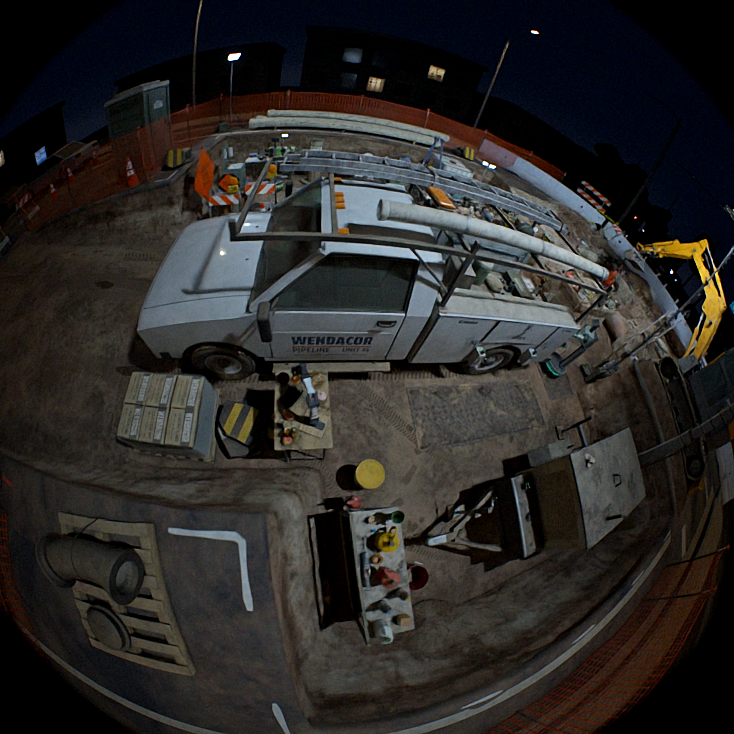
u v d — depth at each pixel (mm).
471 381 3950
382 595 1671
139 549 1016
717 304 1860
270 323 1940
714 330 2013
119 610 689
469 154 6870
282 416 2361
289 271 2061
